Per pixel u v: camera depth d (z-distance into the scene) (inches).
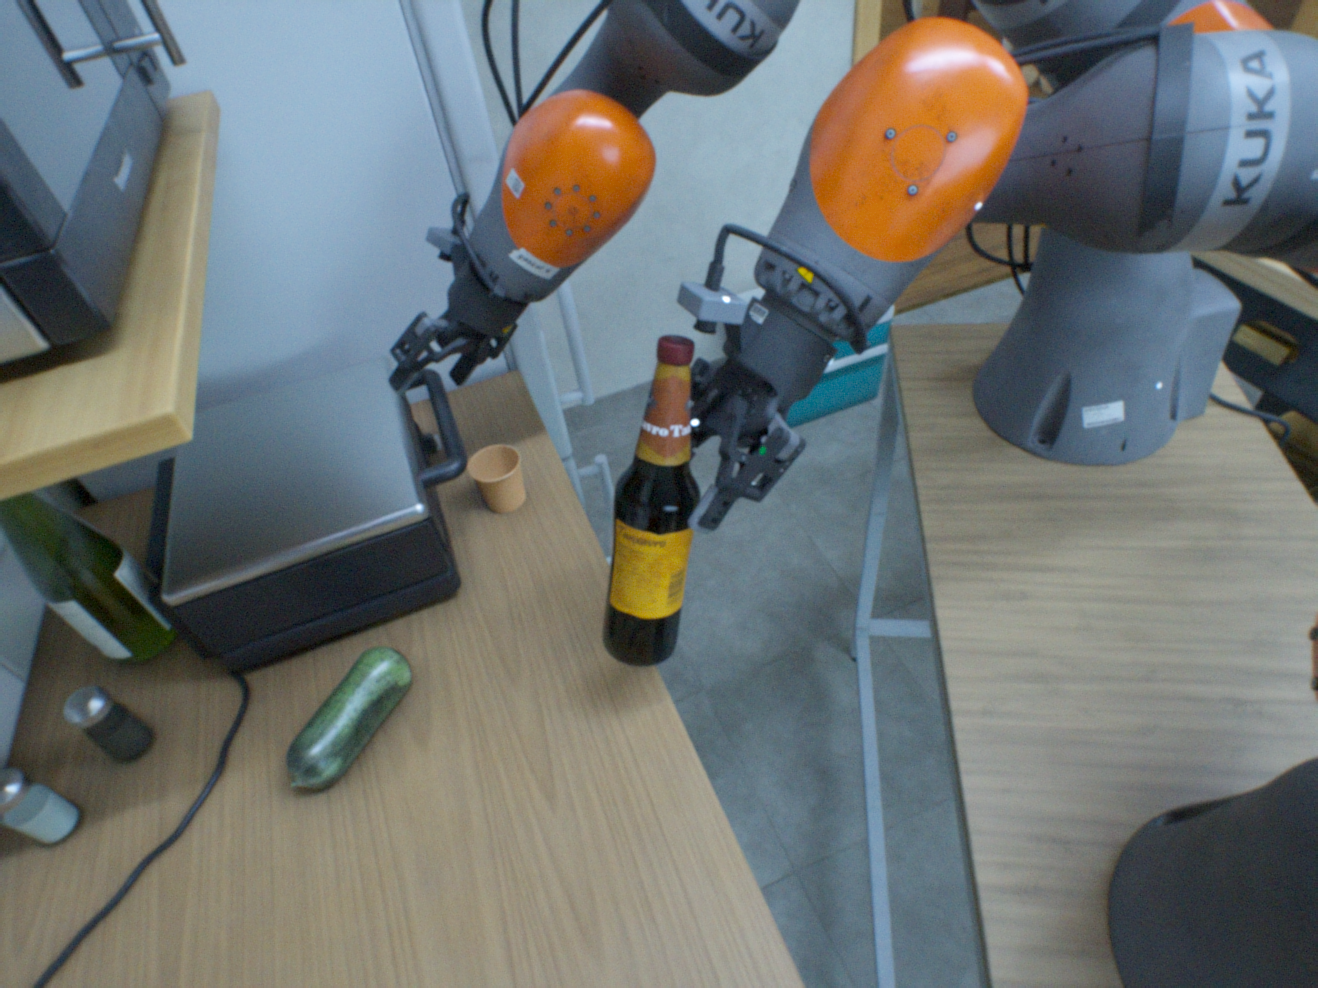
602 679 29.62
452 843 25.78
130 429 14.81
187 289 18.52
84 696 27.33
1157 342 32.46
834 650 69.97
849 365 87.91
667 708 28.46
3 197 14.01
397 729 29.03
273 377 40.26
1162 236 19.83
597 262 81.91
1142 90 18.69
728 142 78.60
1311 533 31.70
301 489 30.47
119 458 15.10
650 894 23.99
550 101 26.25
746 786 62.07
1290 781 18.22
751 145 79.73
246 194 34.35
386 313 40.32
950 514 34.56
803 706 66.44
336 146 34.45
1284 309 45.33
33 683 32.38
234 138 32.81
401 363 30.64
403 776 27.66
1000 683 28.57
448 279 40.39
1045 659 29.05
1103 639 29.36
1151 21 23.65
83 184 17.34
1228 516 32.78
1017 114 18.60
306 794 27.56
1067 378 34.30
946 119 18.34
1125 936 21.81
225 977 23.59
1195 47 18.34
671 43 23.51
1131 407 34.12
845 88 19.65
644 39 23.93
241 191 34.20
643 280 85.37
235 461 32.18
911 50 18.29
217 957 24.02
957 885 55.21
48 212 15.10
